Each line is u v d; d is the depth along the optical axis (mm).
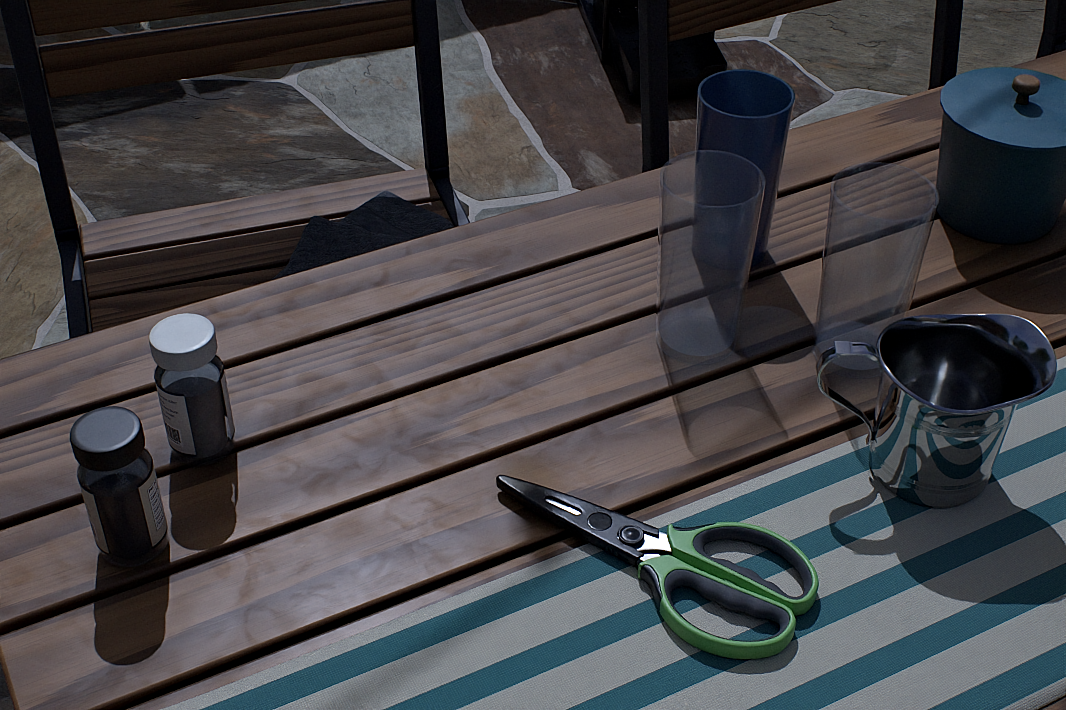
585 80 2931
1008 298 1170
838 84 2925
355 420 1052
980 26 3125
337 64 2974
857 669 881
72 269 1716
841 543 961
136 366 1097
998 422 936
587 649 891
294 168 2671
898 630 905
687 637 890
